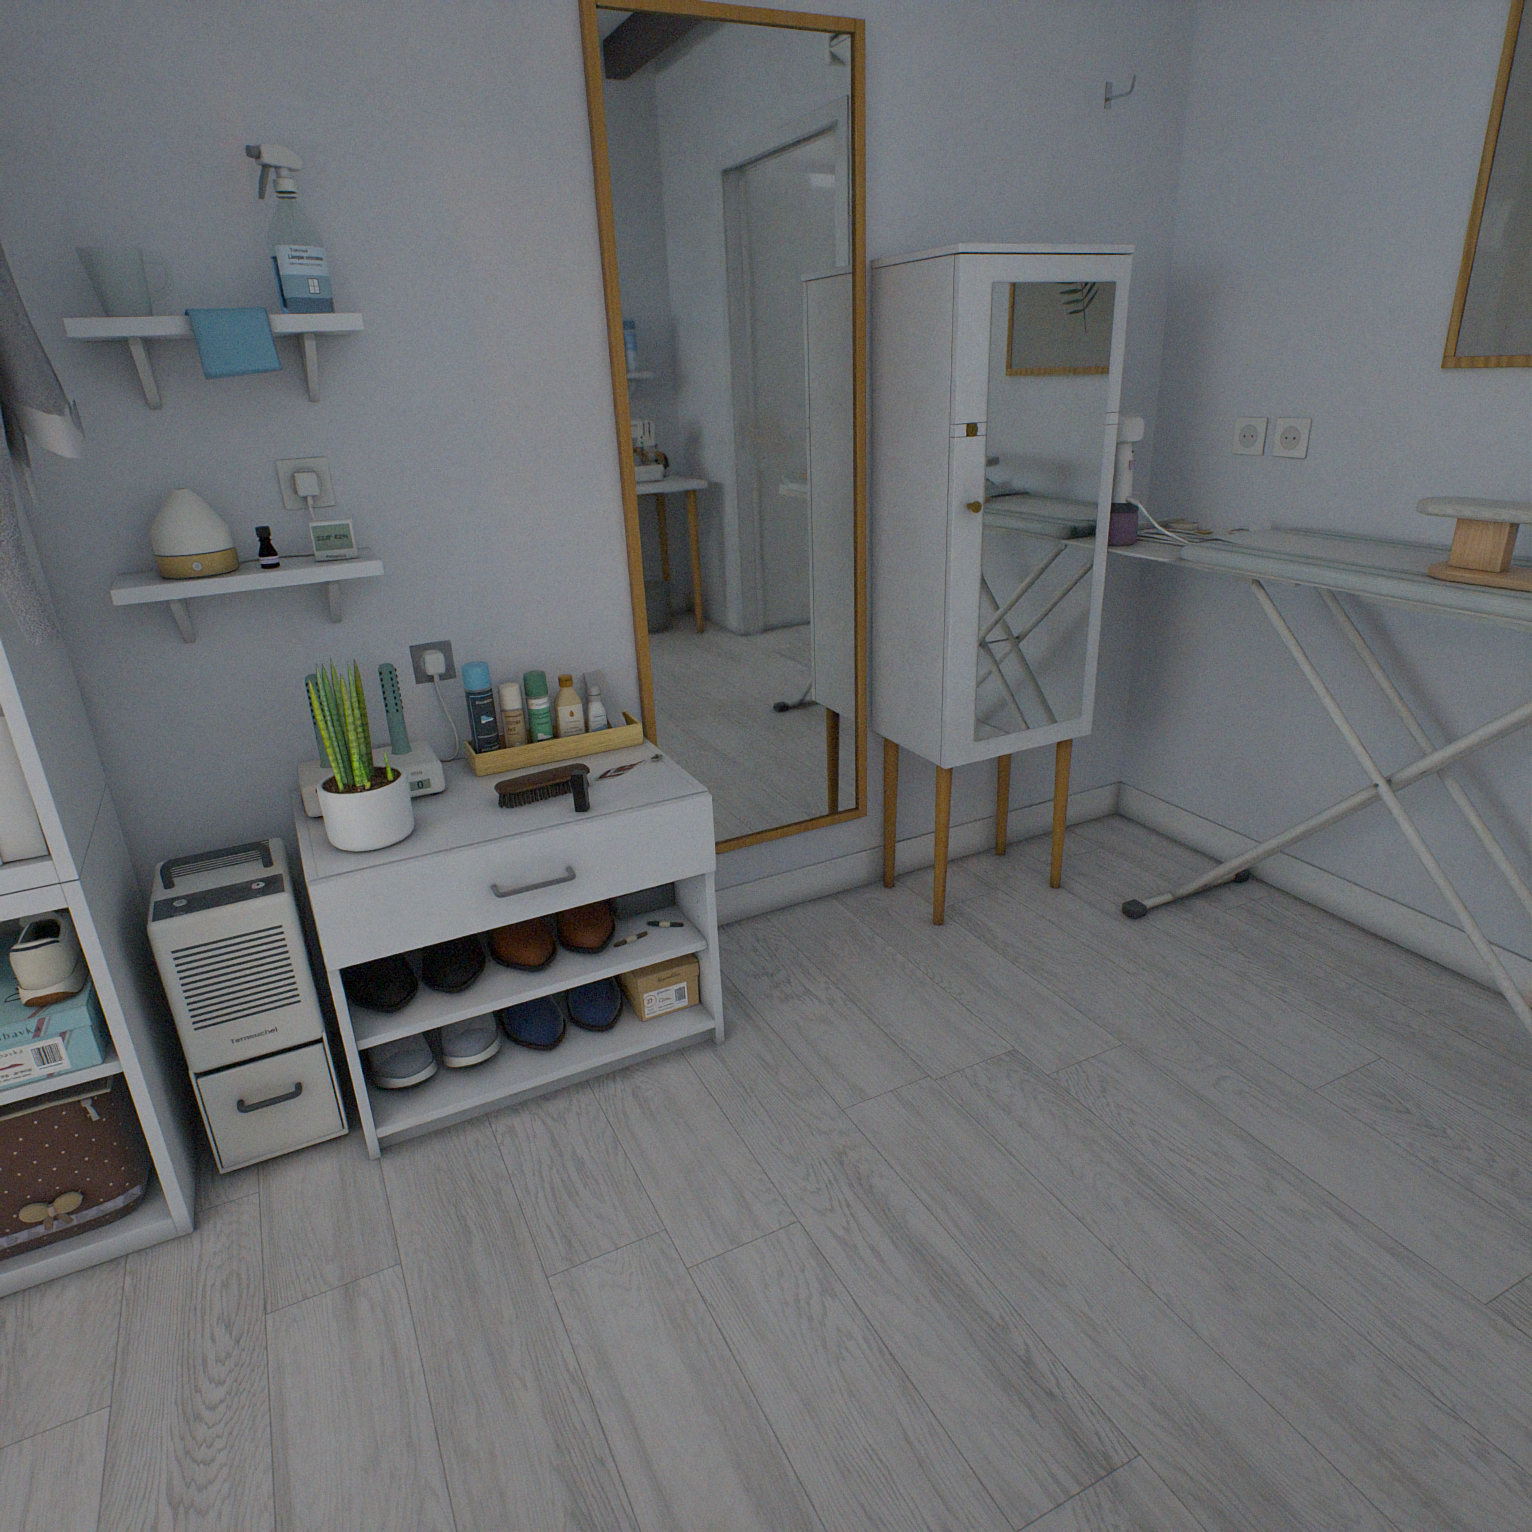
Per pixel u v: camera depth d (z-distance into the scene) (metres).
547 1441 1.292
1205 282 2.382
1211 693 2.603
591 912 1.967
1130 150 2.305
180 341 1.634
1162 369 2.538
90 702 1.737
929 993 2.169
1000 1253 1.534
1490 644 1.981
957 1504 1.201
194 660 1.788
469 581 1.955
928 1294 1.472
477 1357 1.407
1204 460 2.482
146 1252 1.603
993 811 2.769
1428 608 1.772
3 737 1.324
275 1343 1.441
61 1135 1.519
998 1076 1.910
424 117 1.685
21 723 1.311
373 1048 1.870
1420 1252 1.504
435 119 1.693
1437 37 1.855
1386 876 2.273
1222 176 2.289
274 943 1.652
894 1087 1.894
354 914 1.600
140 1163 1.626
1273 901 2.467
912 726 2.312
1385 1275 1.470
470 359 1.832
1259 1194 1.620
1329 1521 1.167
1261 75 2.163
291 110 1.604
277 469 1.744
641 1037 1.972
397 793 1.651
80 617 1.692
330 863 1.620
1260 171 2.207
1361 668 2.228
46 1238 1.561
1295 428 2.243
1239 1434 1.264
